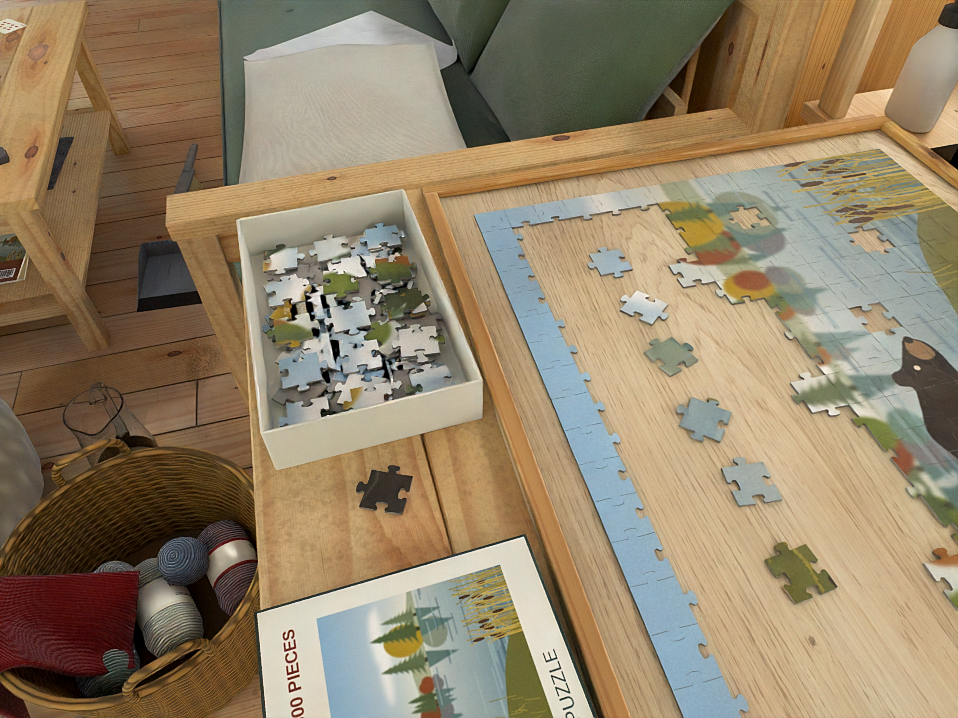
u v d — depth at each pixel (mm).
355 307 615
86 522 1124
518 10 1316
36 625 969
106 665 1008
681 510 482
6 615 932
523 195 743
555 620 399
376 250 669
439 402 517
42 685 947
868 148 796
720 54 1091
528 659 385
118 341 1623
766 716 392
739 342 590
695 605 436
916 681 403
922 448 511
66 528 1097
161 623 1046
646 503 486
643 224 705
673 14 1012
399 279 639
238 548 1134
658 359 578
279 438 492
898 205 716
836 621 428
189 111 2371
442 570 421
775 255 665
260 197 921
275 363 588
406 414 515
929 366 565
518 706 368
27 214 1332
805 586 441
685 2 1004
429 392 506
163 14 2954
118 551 1191
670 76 1048
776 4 916
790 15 904
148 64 2626
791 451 514
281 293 629
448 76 1549
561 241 688
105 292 1741
